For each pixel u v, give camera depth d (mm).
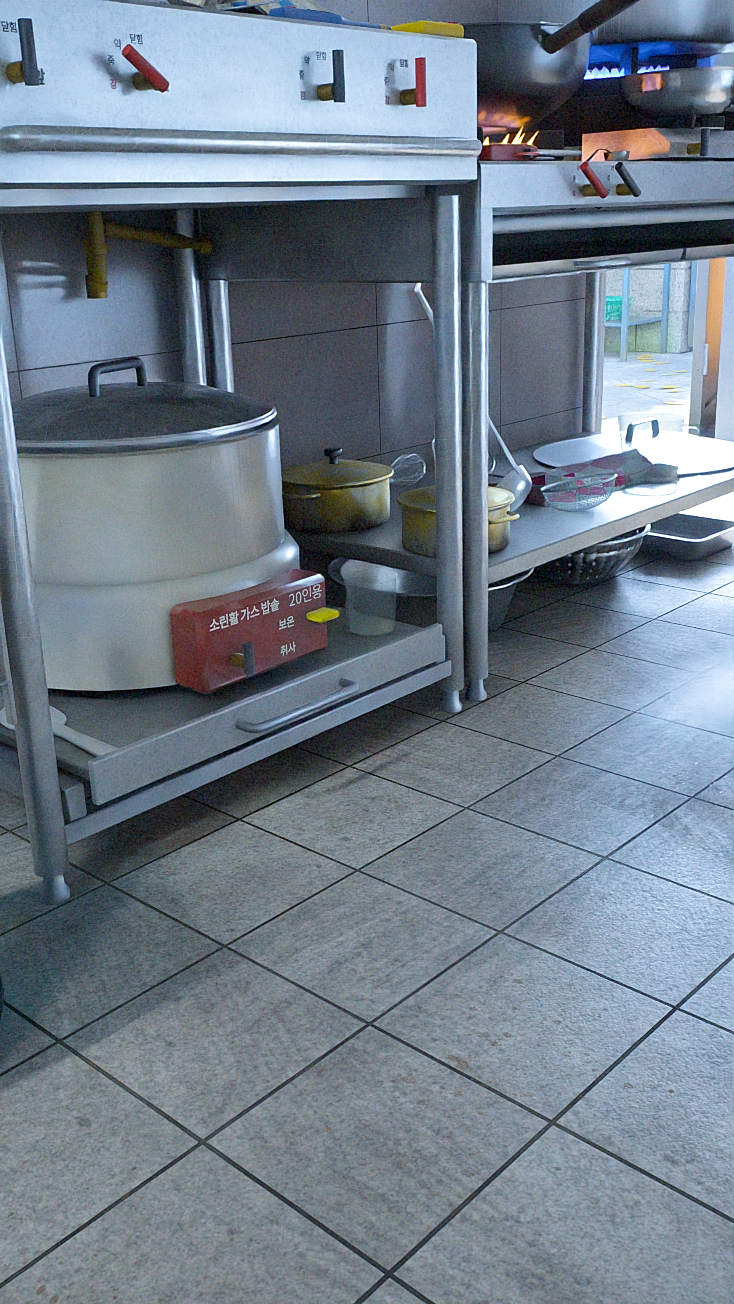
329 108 1398
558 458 2565
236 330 2141
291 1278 870
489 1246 890
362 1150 985
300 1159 978
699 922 1278
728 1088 1039
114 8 1176
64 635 1509
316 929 1291
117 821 1401
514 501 2102
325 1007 1163
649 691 1890
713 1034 1106
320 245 1833
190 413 1522
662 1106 1021
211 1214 928
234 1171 968
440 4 2350
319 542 2069
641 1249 883
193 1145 997
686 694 1873
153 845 1479
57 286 1869
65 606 1494
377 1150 984
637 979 1188
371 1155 979
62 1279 877
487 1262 877
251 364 2181
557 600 2347
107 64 1182
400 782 1618
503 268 1730
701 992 1165
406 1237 900
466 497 1779
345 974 1213
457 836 1472
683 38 2144
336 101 1368
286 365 2243
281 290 2198
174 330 2044
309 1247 895
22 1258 896
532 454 2685
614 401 4719
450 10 2373
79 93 1166
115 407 1513
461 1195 936
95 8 1162
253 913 1325
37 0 1118
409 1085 1056
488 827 1491
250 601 1518
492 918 1299
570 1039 1106
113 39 1182
